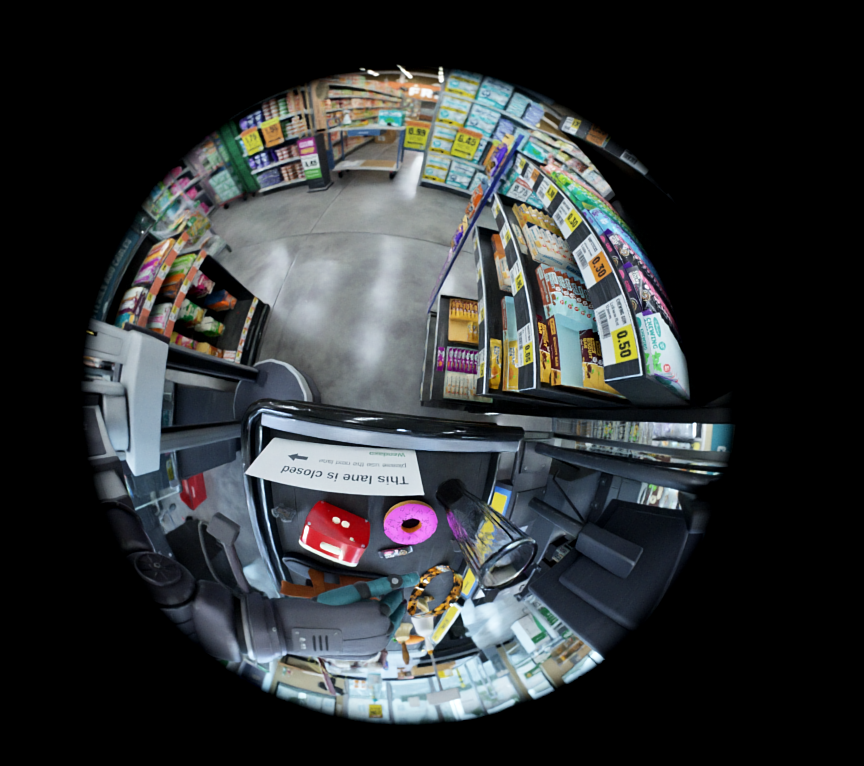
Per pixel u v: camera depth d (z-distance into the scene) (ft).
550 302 0.763
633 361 0.233
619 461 0.433
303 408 0.853
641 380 0.224
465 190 4.267
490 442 1.000
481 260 1.284
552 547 0.822
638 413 0.540
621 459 0.433
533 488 1.111
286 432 0.896
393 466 0.843
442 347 2.869
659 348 0.189
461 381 2.734
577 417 1.137
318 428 0.869
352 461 0.836
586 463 0.634
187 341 1.421
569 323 0.767
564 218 0.348
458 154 2.464
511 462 1.046
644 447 0.587
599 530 0.434
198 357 1.182
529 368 0.749
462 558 0.999
